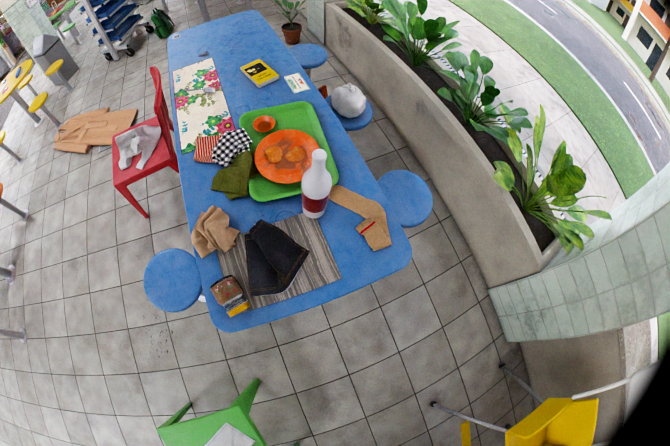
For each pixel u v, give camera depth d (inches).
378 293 52.63
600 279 16.09
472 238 51.98
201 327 52.92
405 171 47.48
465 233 54.45
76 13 206.37
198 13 131.12
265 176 35.17
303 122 40.39
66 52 110.88
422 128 61.14
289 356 48.08
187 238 64.46
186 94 47.60
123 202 72.06
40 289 59.15
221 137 38.86
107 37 104.23
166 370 47.70
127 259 62.85
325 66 91.90
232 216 34.11
